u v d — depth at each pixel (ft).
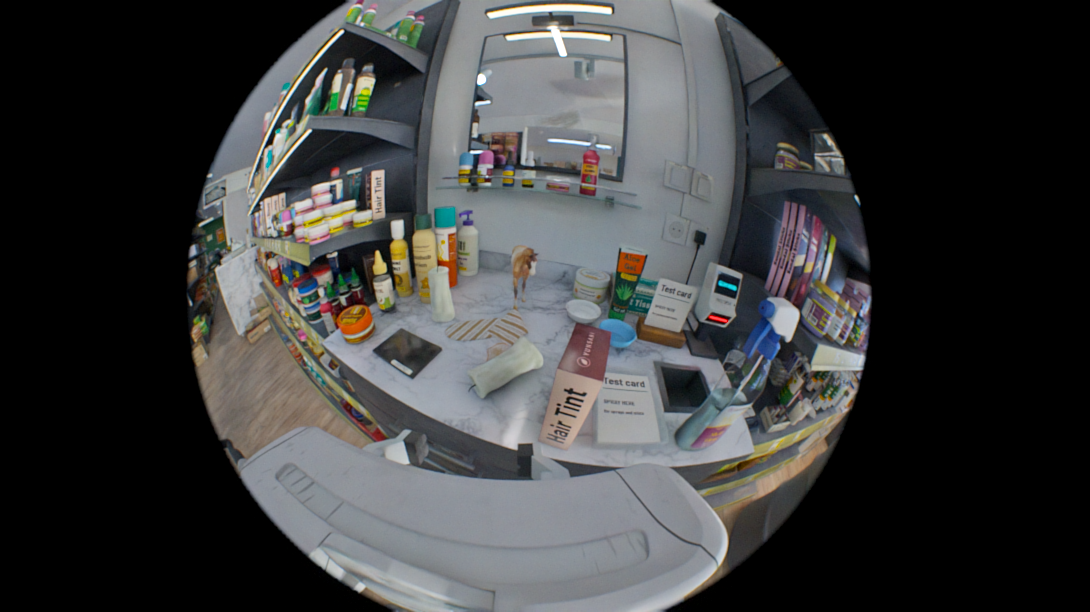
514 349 1.113
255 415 1.379
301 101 0.773
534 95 1.519
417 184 1.940
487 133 1.804
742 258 1.356
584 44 1.083
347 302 1.814
